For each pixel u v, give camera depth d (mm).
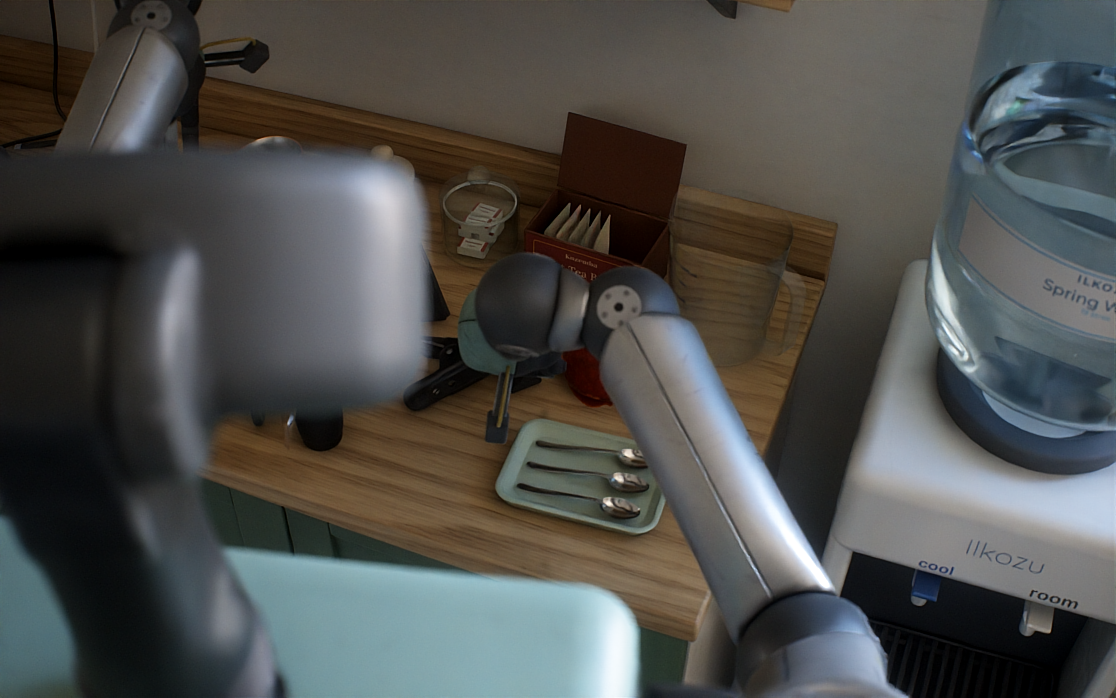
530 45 1381
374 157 347
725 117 1349
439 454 1214
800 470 1644
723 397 902
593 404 1262
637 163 1350
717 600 859
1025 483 1074
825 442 1596
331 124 1524
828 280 1435
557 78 1396
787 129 1329
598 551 1134
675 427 883
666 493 890
